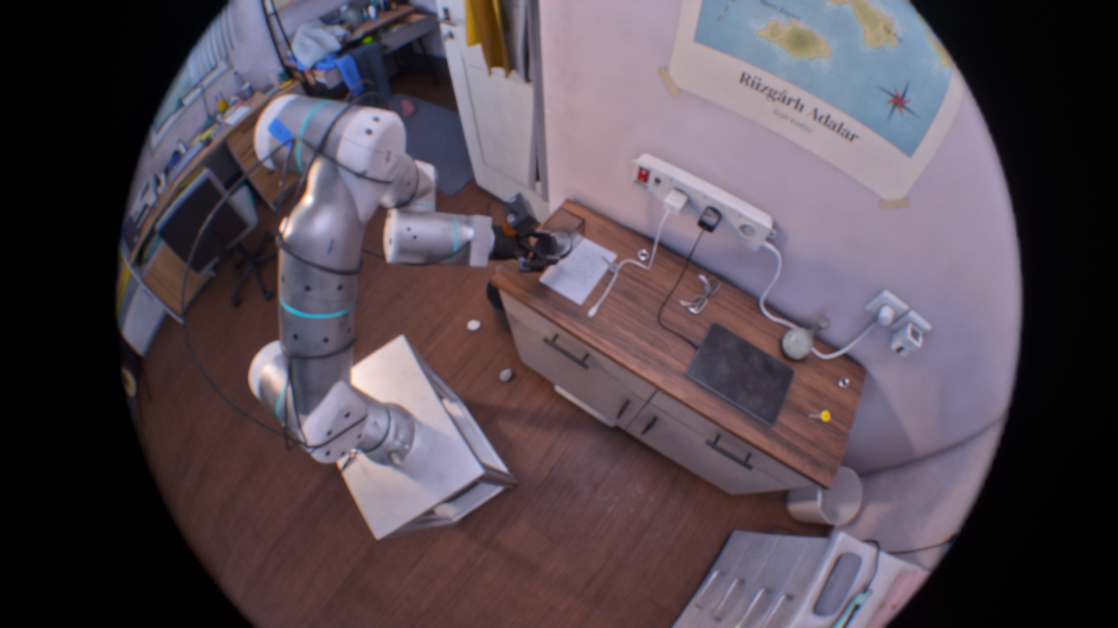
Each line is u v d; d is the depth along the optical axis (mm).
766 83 532
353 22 1997
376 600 1110
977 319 487
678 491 1371
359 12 1971
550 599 1165
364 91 2082
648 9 547
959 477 610
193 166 1363
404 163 562
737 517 1305
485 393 1572
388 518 731
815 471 716
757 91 554
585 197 1080
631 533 1294
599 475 1410
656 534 1289
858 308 741
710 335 879
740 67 539
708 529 1289
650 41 599
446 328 1719
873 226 582
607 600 1162
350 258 395
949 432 724
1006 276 360
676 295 943
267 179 1944
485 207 2084
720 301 935
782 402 792
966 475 571
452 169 2240
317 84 2338
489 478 940
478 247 687
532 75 1023
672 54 596
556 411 1538
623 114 775
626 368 866
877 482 1098
